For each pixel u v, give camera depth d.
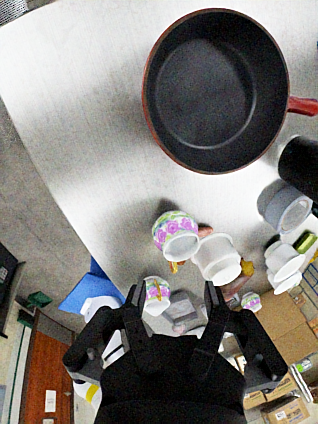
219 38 0.166
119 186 0.275
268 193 0.343
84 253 1.566
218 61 0.188
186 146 0.248
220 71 0.196
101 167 0.252
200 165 0.234
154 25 0.157
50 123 0.202
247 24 0.132
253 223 0.387
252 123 0.237
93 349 0.095
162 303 0.410
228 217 0.358
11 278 1.351
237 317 0.121
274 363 0.074
